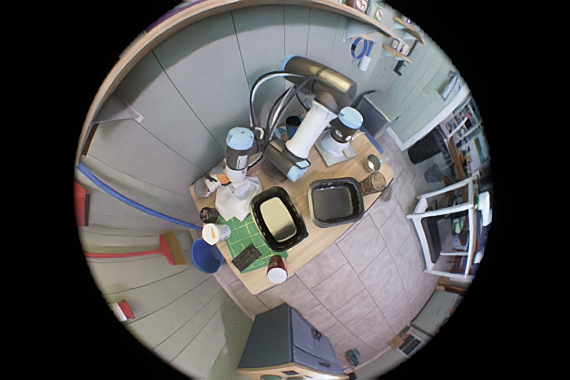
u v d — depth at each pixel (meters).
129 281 0.169
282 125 0.602
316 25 0.180
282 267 0.356
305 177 0.539
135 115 0.139
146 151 0.255
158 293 0.309
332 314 0.879
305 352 0.364
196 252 0.866
